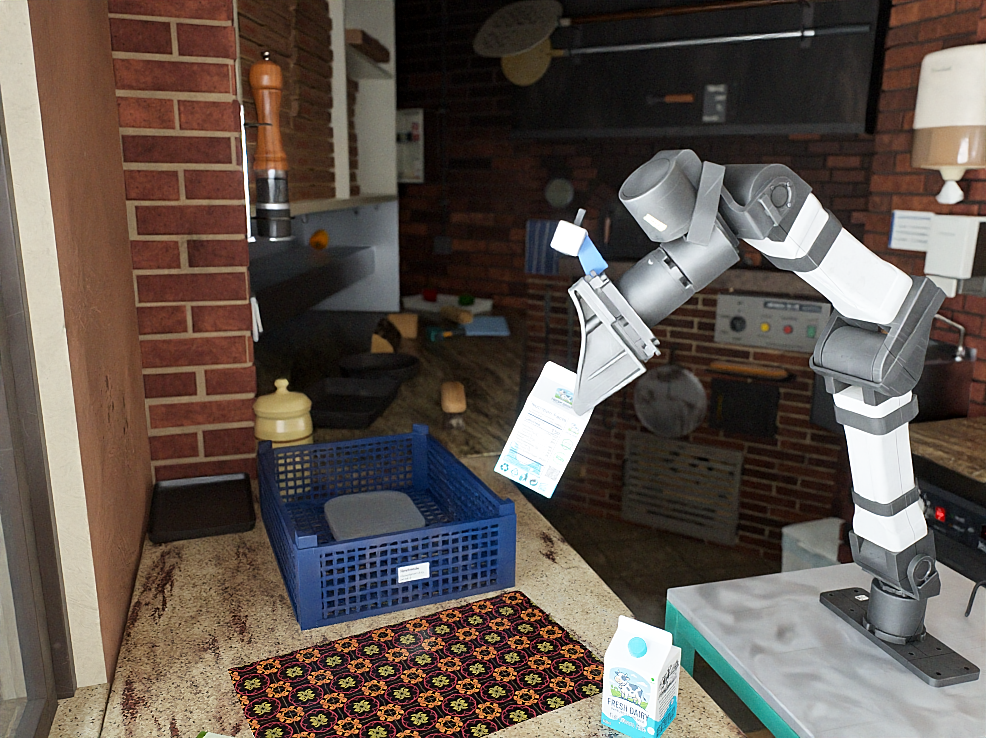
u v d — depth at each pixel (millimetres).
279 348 2650
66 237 837
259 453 1317
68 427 826
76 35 975
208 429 1476
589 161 3208
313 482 1468
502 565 1102
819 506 2987
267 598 1081
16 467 752
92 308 963
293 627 1012
